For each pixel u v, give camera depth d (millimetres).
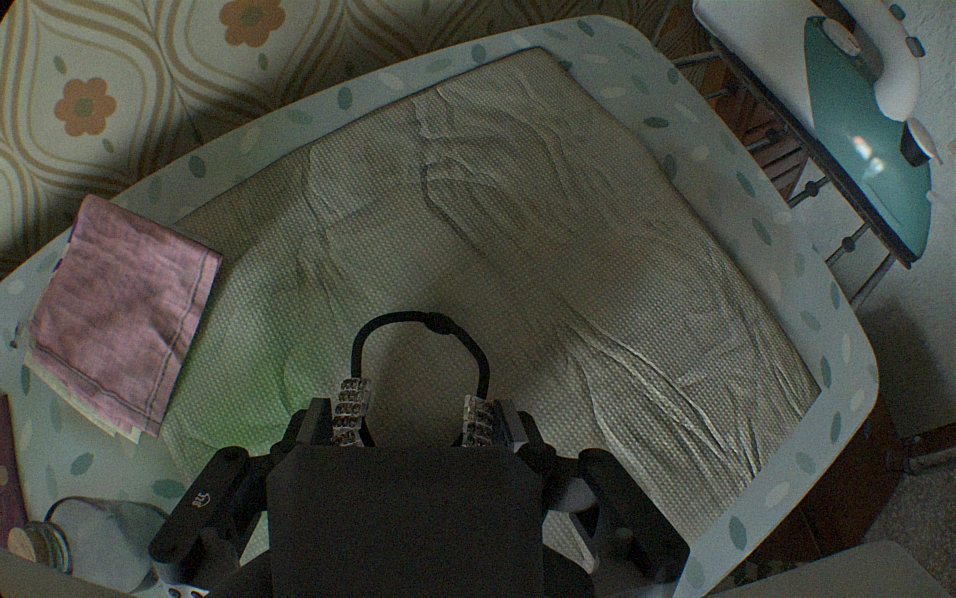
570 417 221
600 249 253
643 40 324
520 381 224
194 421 196
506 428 176
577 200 261
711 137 297
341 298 226
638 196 267
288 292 221
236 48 283
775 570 1058
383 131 260
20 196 237
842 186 309
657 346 239
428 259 237
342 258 233
